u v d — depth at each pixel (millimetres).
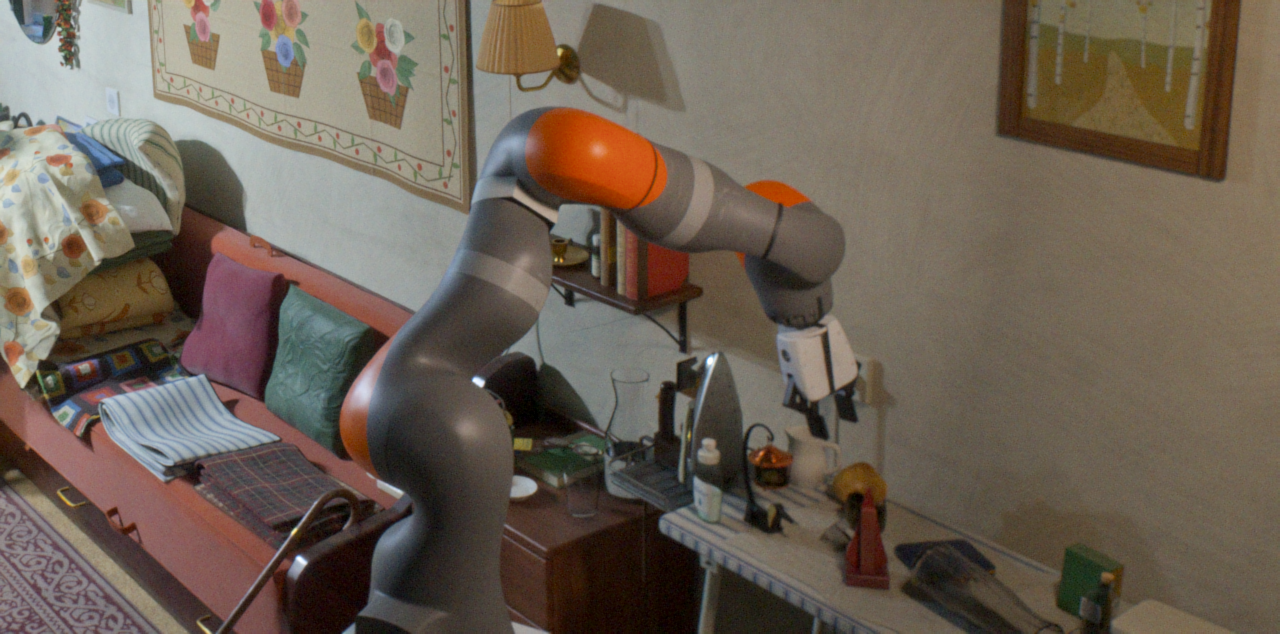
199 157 4870
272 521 3489
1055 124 2374
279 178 4464
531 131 2178
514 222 2169
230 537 3572
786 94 2829
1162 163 2241
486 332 2127
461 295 2130
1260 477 2217
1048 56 2372
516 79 3272
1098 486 2435
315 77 4189
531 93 3442
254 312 4228
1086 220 2374
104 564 4340
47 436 4472
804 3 2758
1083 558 2271
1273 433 2190
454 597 2102
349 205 4168
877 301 2736
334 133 4154
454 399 2064
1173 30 2203
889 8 2609
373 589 2180
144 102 5141
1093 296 2386
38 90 5919
